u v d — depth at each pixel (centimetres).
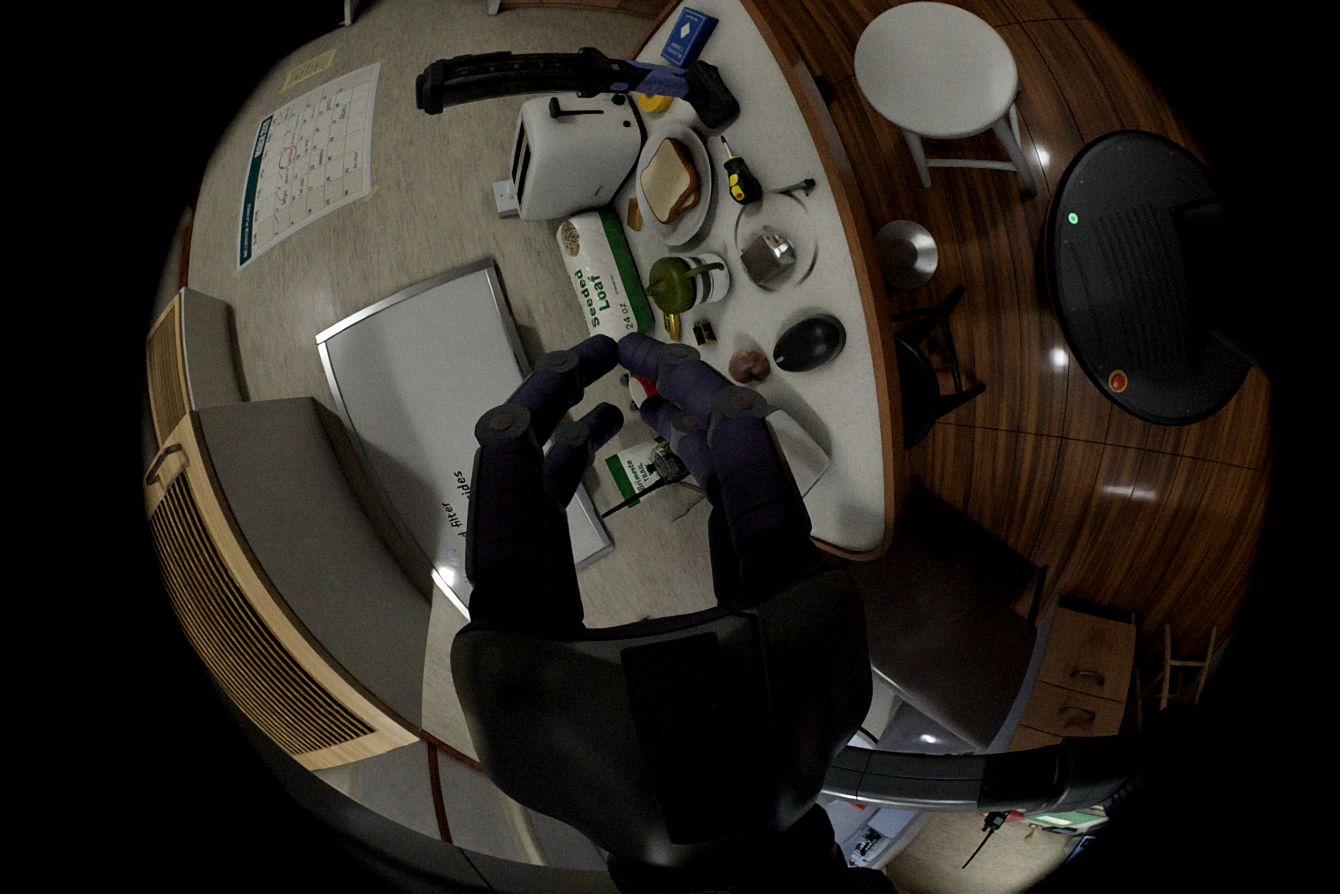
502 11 30.2
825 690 5.3
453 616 56.3
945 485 99.7
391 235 40.9
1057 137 26.2
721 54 23.6
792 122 24.6
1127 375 28.1
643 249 56.6
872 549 43.9
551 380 11.6
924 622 64.4
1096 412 48.2
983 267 62.5
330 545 28.2
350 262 36.1
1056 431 60.6
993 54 13.1
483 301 55.9
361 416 42.5
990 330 68.7
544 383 11.4
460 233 50.6
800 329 34.7
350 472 42.0
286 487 21.5
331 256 32.5
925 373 53.0
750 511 8.7
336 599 23.6
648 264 57.6
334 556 28.1
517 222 57.7
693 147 34.6
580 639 6.4
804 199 29.2
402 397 48.1
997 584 89.7
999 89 17.1
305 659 12.2
